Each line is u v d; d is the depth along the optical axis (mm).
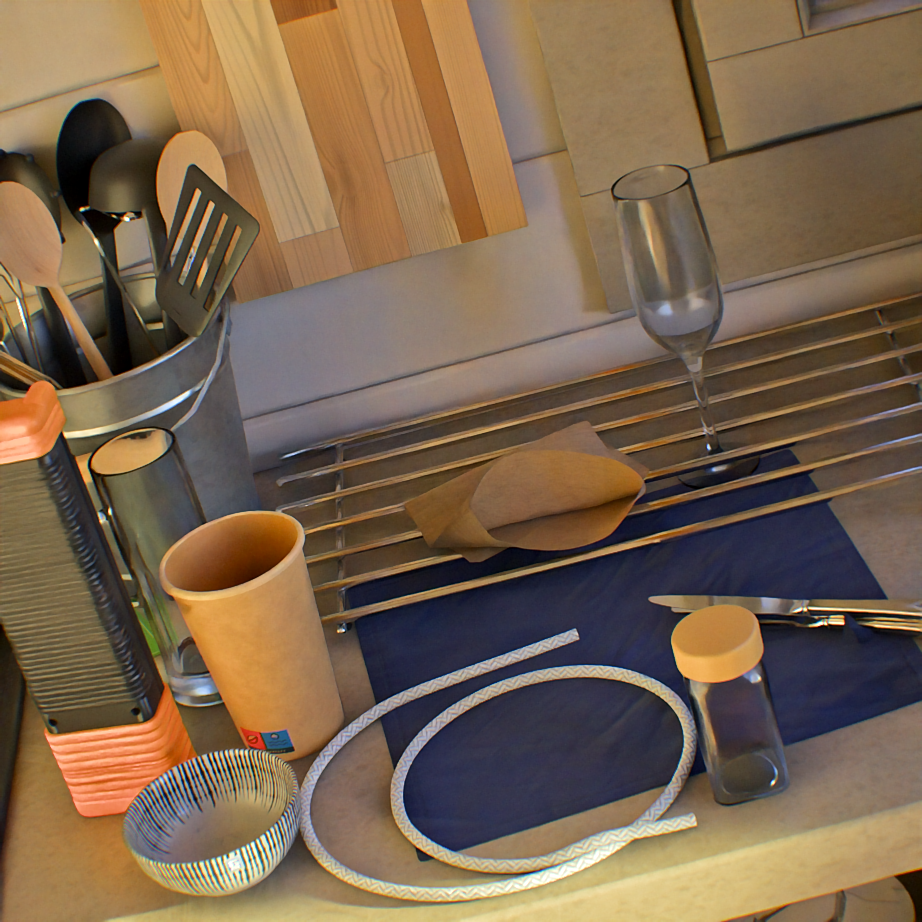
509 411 1750
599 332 1741
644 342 1746
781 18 1595
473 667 1456
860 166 1670
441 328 1732
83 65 1616
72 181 1632
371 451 1752
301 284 1677
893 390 1604
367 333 1730
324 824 1368
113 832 1414
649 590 1492
